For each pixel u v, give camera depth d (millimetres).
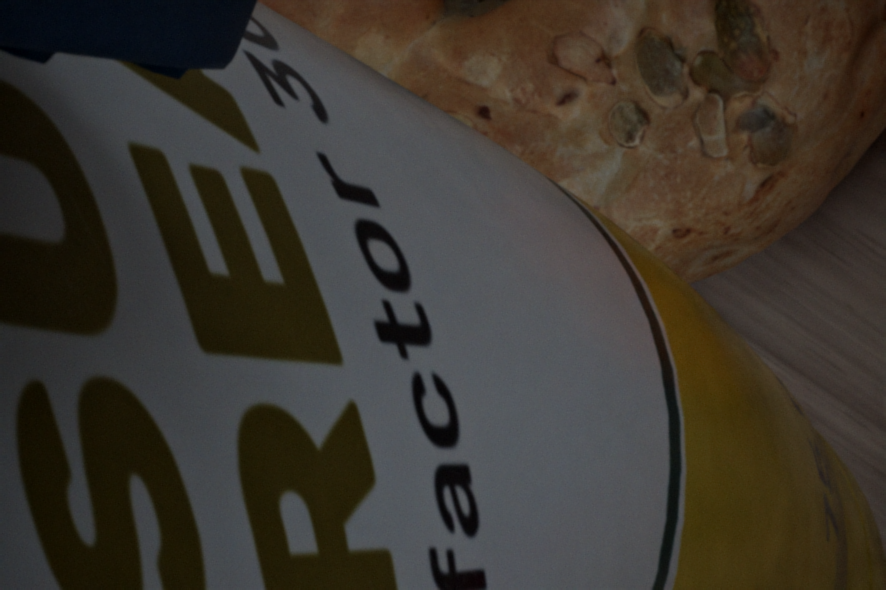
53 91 97
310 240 106
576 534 114
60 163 94
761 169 257
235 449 94
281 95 112
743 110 255
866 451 289
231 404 95
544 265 123
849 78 256
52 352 87
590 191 262
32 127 94
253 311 99
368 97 120
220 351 96
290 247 104
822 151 259
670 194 258
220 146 104
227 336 97
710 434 132
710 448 131
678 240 261
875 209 283
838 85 255
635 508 120
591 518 116
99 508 85
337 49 126
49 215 92
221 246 100
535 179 132
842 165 271
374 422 103
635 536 120
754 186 258
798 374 289
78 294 90
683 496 126
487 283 116
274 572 92
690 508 127
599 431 119
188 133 103
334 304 104
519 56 266
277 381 98
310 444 98
